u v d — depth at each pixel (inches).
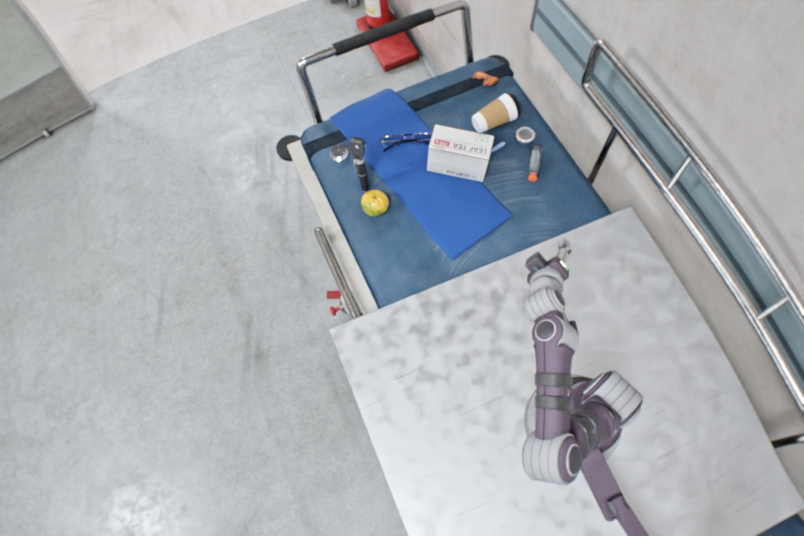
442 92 52.79
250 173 87.50
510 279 43.92
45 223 86.39
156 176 88.43
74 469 69.98
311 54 48.93
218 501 67.77
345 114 52.25
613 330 41.73
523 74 64.23
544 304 26.30
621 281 43.29
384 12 92.82
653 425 38.71
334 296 70.61
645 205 52.17
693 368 40.14
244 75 96.07
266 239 82.48
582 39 48.85
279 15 101.79
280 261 80.84
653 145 45.88
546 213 46.91
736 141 37.22
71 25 107.24
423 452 38.99
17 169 91.83
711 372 39.91
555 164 48.93
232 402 72.79
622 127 43.82
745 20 31.16
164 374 74.89
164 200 86.43
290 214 83.99
